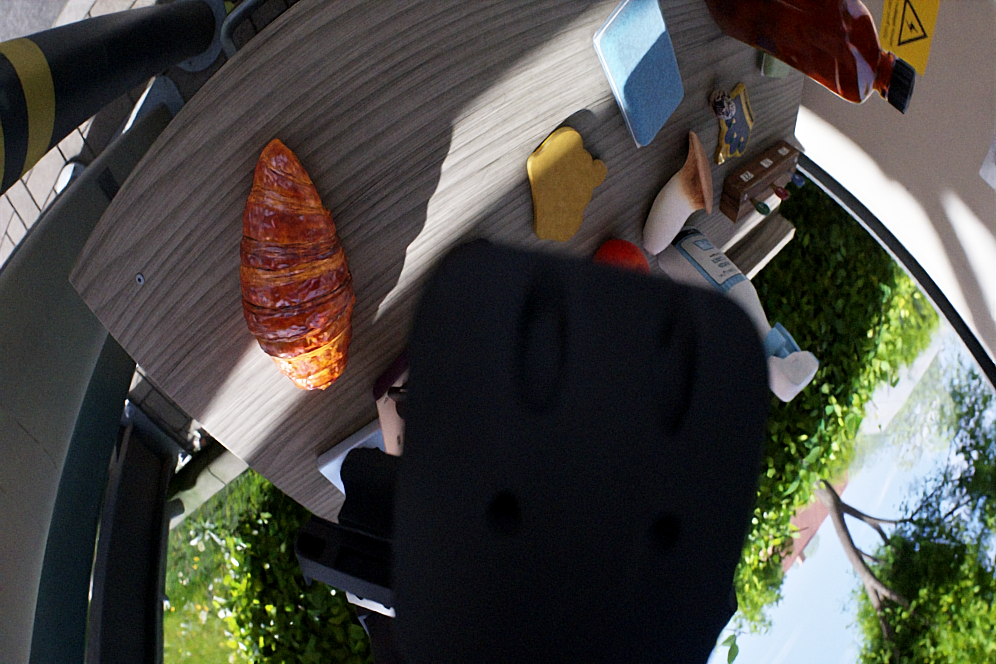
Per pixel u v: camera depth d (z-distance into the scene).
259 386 0.282
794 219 1.452
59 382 0.236
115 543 0.755
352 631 1.108
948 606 2.611
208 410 0.267
